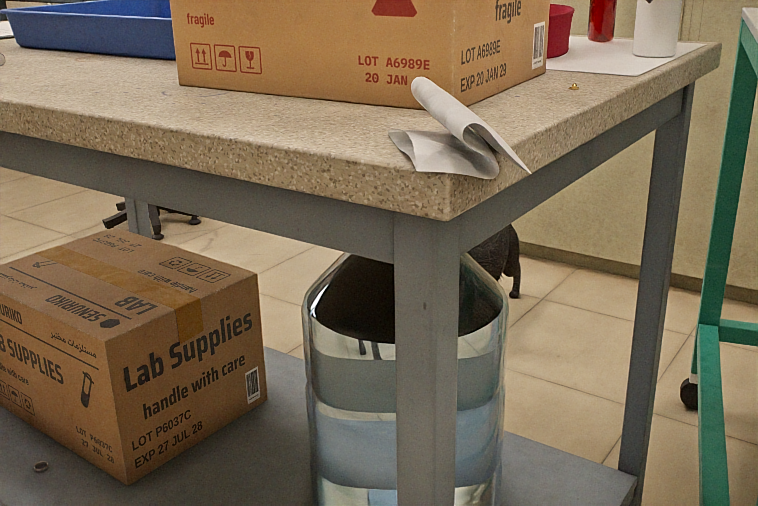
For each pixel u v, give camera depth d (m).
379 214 0.550
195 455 1.275
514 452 1.268
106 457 1.220
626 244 2.286
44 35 1.042
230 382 1.337
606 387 1.780
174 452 1.268
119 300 1.238
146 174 0.684
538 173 0.658
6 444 1.311
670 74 0.839
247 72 0.730
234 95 0.727
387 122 0.611
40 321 1.218
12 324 1.283
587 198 2.310
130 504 1.167
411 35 0.633
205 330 1.264
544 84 0.753
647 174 2.186
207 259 1.390
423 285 0.541
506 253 2.062
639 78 0.775
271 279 2.374
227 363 1.321
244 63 0.728
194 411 1.283
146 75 0.843
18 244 2.685
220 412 1.333
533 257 2.500
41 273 1.344
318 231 0.589
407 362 0.572
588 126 0.663
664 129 1.023
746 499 1.422
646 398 1.160
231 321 1.307
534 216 2.428
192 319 1.236
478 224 0.583
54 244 2.679
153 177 0.680
